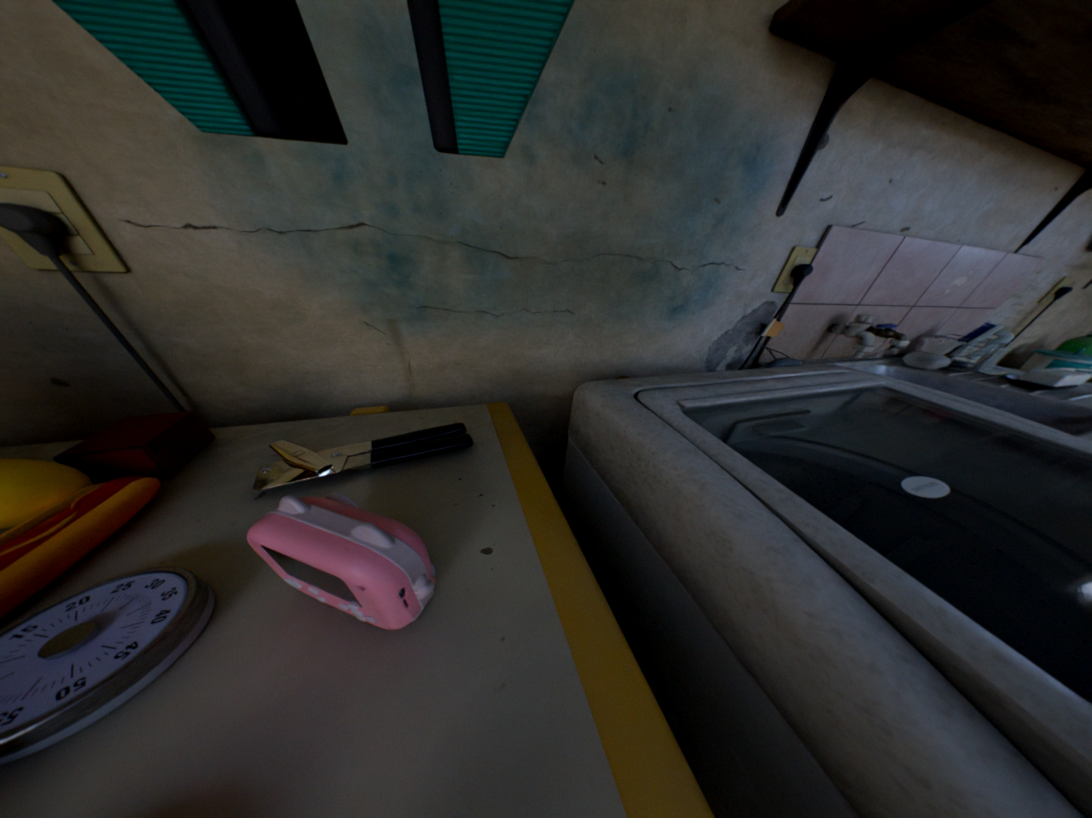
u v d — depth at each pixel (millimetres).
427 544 218
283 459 288
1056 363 1140
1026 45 388
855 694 135
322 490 264
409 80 318
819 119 471
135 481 233
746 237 558
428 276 433
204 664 148
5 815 106
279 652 154
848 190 566
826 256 632
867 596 160
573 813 112
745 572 182
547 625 171
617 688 146
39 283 322
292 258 374
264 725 129
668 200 474
